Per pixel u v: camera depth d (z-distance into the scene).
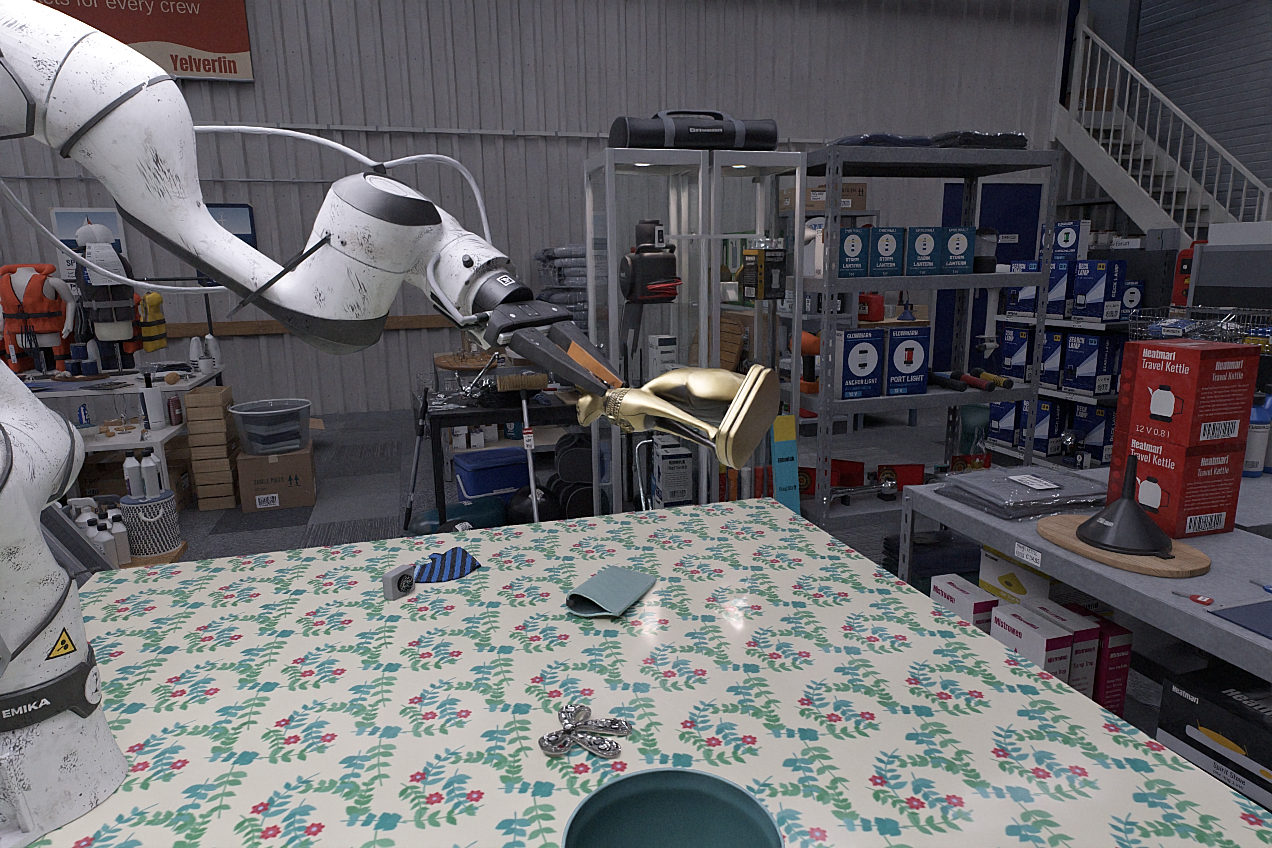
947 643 1.056
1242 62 7.764
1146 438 1.545
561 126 7.258
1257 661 1.109
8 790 0.709
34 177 6.194
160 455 4.124
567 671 1.000
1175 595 1.263
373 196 0.731
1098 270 4.537
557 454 4.242
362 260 0.742
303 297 0.755
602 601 1.141
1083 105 8.377
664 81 7.441
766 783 0.781
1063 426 4.977
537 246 7.446
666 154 2.424
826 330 2.601
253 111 6.570
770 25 7.654
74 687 0.751
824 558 1.360
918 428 6.503
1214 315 3.901
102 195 6.391
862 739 0.850
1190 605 1.227
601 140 7.396
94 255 4.823
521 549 1.427
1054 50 8.575
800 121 7.936
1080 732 0.857
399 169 6.973
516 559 1.379
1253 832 0.708
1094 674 1.606
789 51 7.759
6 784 0.708
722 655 1.034
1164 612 1.242
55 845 0.717
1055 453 4.998
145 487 3.303
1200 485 1.494
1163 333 3.757
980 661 1.008
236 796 0.777
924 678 0.970
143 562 3.279
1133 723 1.727
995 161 2.656
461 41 6.908
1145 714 1.760
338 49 6.654
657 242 2.461
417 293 7.216
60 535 2.320
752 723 0.882
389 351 7.258
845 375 2.681
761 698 0.931
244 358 6.909
